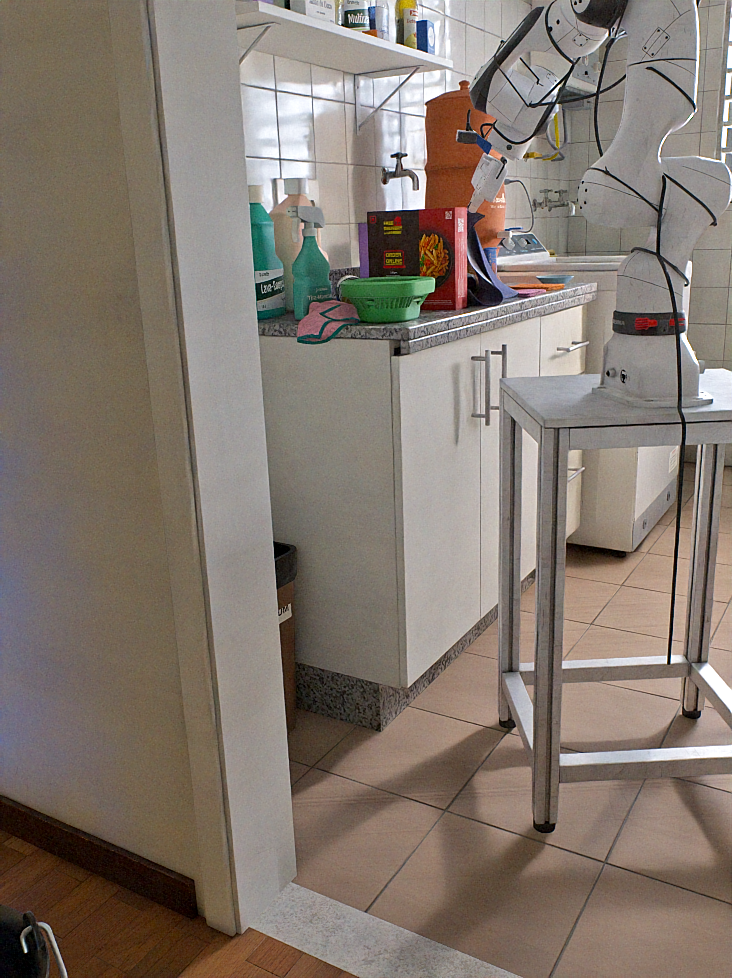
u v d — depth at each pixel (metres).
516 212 3.426
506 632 1.865
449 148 2.442
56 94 1.133
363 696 1.935
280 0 2.066
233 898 1.379
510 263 2.896
